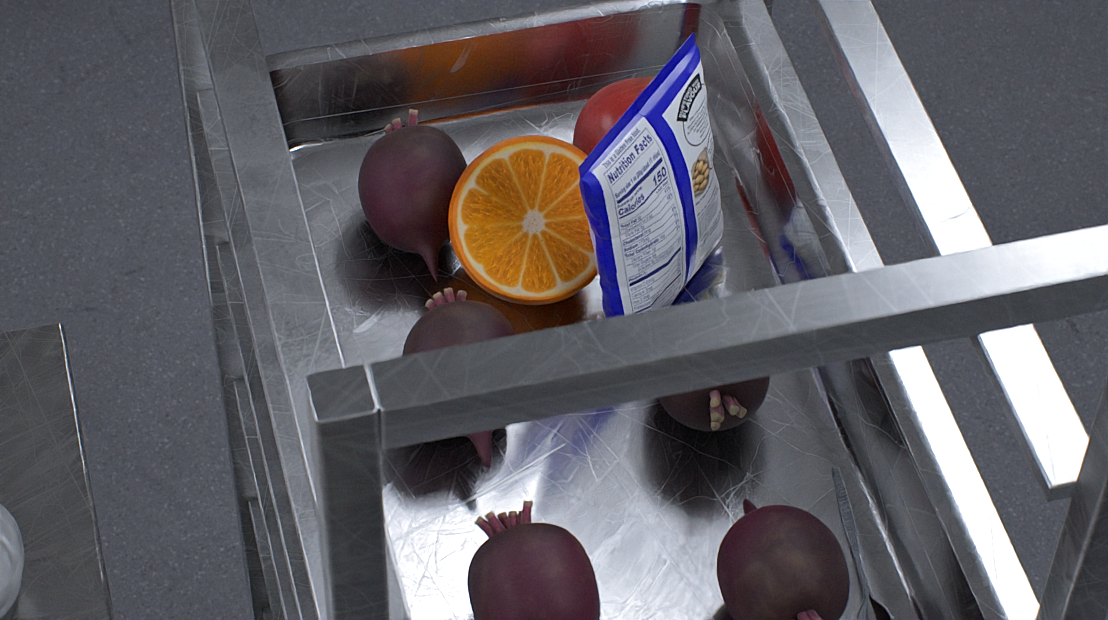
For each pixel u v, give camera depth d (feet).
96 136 10.355
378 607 3.413
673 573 4.448
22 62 10.635
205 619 8.807
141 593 8.874
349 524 3.251
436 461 4.600
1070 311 3.309
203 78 4.923
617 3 5.117
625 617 4.384
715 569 4.455
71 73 10.597
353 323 4.815
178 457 9.273
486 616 4.203
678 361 3.170
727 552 4.273
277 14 10.862
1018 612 4.172
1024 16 10.951
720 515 4.533
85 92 10.523
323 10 10.885
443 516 4.519
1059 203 10.215
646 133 4.499
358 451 3.139
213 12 4.422
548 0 10.956
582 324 3.188
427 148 4.815
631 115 4.490
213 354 9.601
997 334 3.968
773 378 4.746
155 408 9.422
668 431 4.657
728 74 5.084
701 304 3.214
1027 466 9.325
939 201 4.156
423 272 4.904
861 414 4.577
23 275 9.845
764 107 4.927
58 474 5.543
